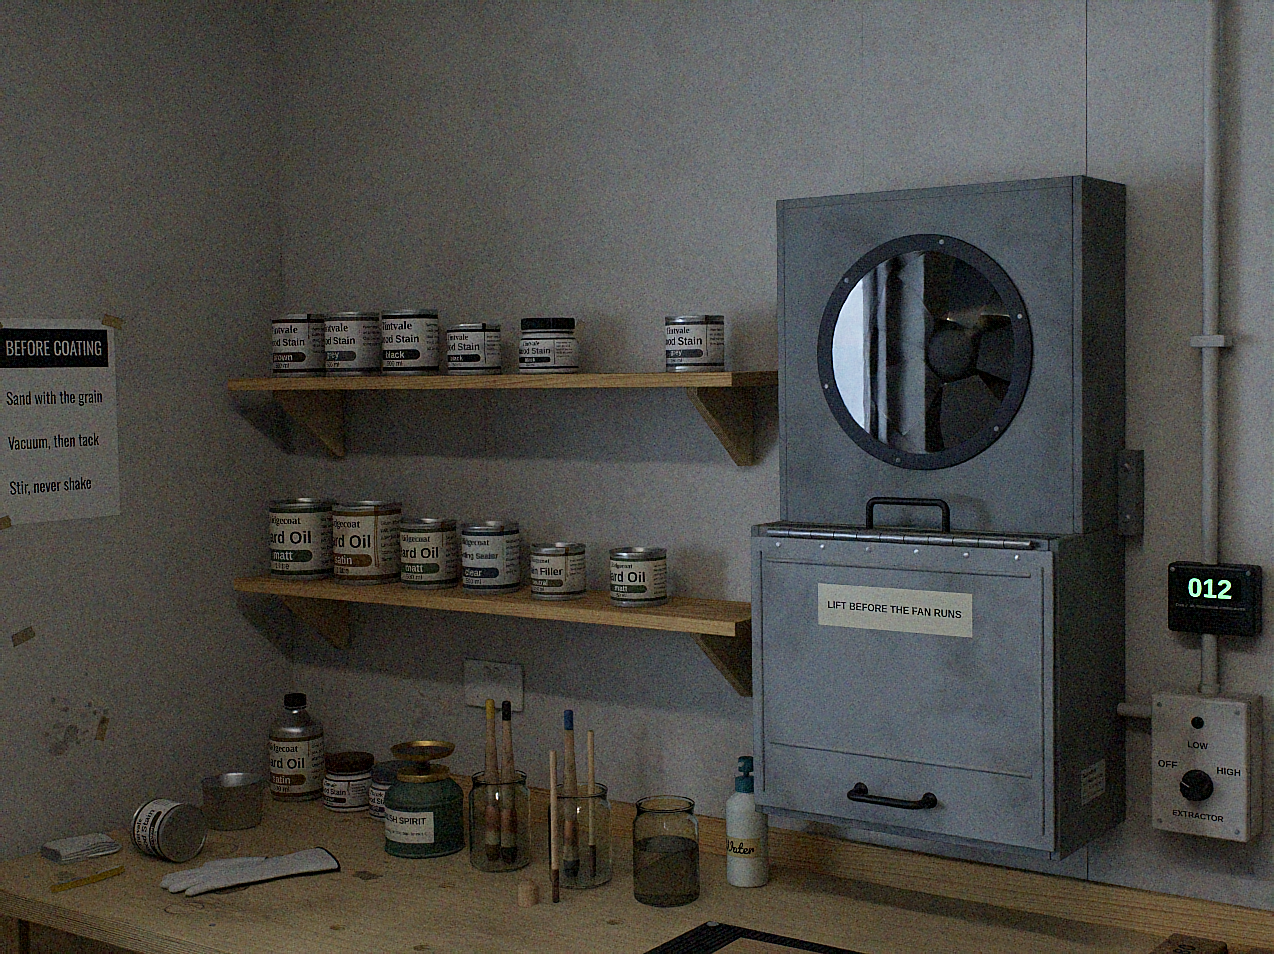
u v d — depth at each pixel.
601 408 2.514
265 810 2.709
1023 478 1.990
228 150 2.789
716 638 2.296
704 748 2.443
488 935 2.095
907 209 2.056
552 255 2.551
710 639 2.284
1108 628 2.024
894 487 2.087
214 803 2.591
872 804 2.042
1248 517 1.982
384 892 2.274
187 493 2.735
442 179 2.668
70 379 2.553
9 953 2.391
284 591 2.683
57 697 2.548
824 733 2.075
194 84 2.731
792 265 2.152
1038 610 1.904
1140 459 2.037
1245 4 1.951
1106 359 2.001
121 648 2.639
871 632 2.029
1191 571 1.989
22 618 2.497
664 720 2.481
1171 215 2.013
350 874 2.358
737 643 2.339
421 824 2.424
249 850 2.485
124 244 2.628
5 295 2.463
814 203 2.129
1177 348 2.018
